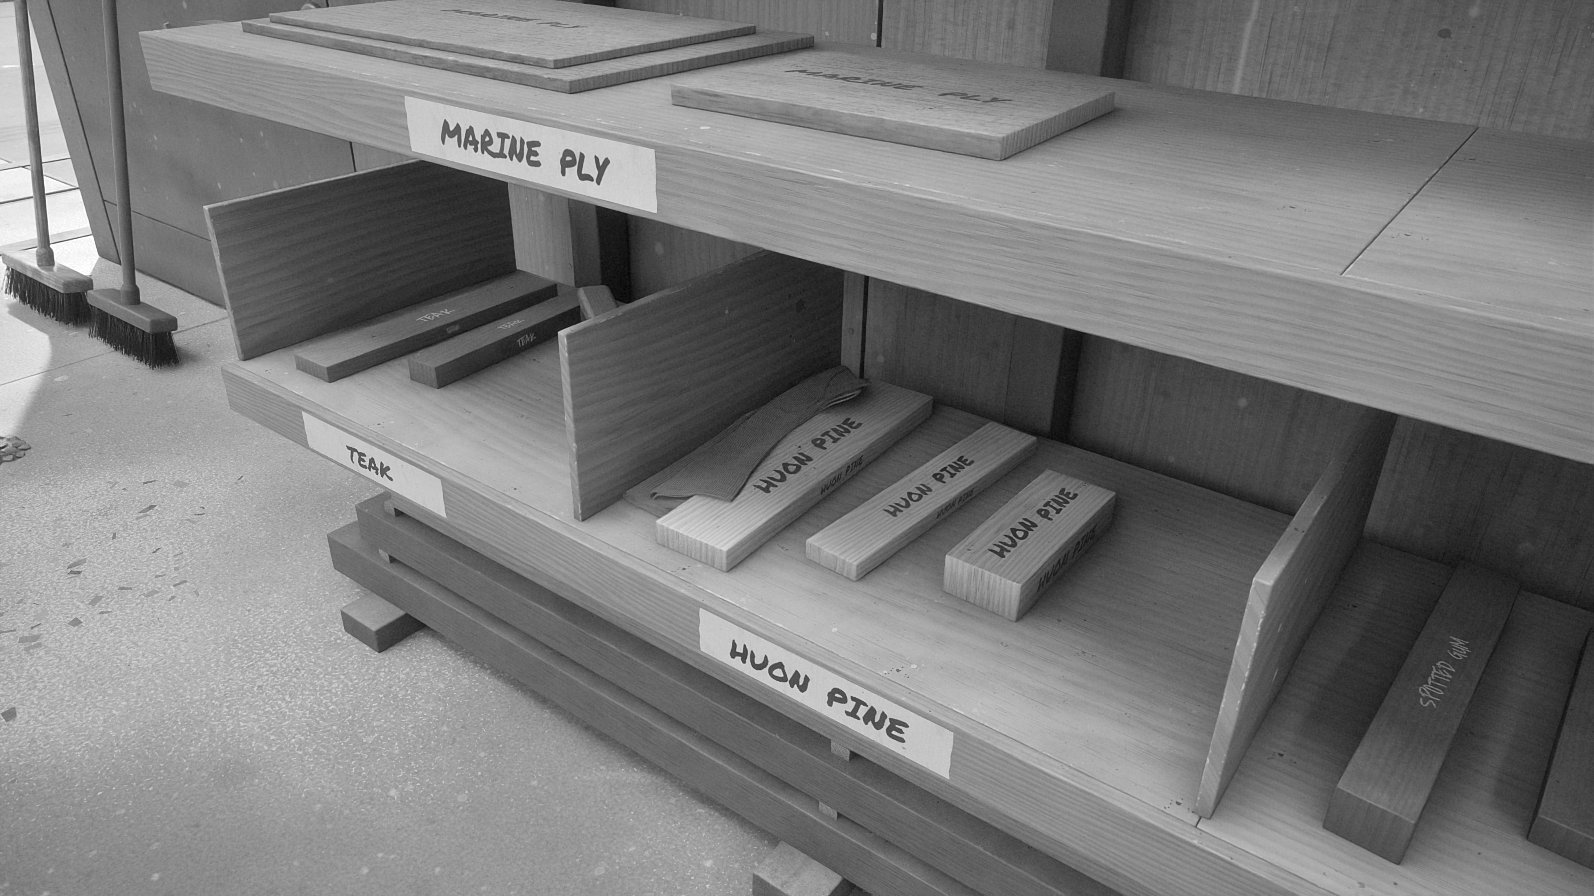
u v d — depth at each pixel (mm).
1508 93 944
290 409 1325
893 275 729
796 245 768
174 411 2106
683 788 1288
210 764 1307
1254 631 694
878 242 726
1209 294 607
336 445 1287
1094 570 1035
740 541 1025
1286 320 587
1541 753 833
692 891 1161
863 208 723
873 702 893
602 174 857
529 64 1006
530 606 1322
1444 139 862
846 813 1102
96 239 2837
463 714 1390
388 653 1491
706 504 1078
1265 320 594
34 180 2417
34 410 2099
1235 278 596
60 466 1915
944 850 1034
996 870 1001
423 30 1121
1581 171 780
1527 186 741
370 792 1273
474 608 1419
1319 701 880
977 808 1011
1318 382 589
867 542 1033
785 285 1254
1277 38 1035
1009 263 674
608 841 1217
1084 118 883
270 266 1403
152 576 1636
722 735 1181
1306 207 686
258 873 1171
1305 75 1032
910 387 1443
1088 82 1050
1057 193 704
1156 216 663
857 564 1003
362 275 1513
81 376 2234
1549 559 1059
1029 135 803
